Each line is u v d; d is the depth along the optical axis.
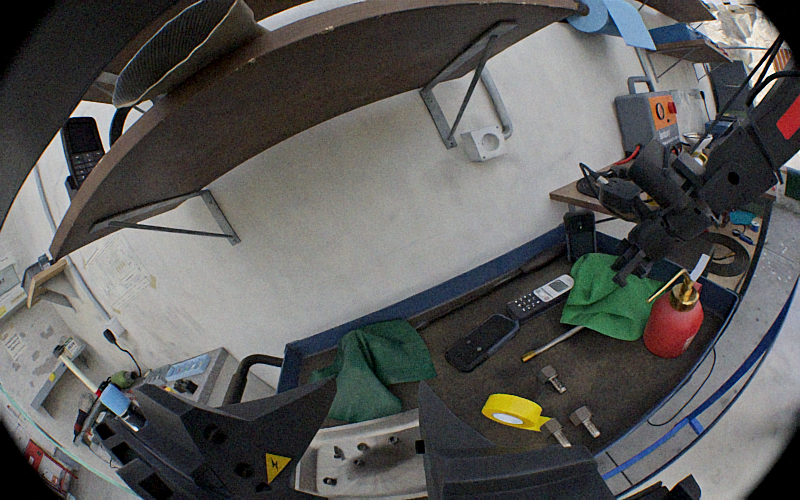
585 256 0.421
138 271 0.414
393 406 0.321
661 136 0.401
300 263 0.498
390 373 0.366
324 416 0.088
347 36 0.121
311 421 0.079
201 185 0.343
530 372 0.298
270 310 0.525
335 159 0.436
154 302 0.452
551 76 0.432
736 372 0.160
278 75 0.140
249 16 0.070
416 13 0.112
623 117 0.465
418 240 0.528
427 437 0.055
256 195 0.429
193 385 0.379
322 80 0.190
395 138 0.441
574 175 0.543
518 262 0.530
